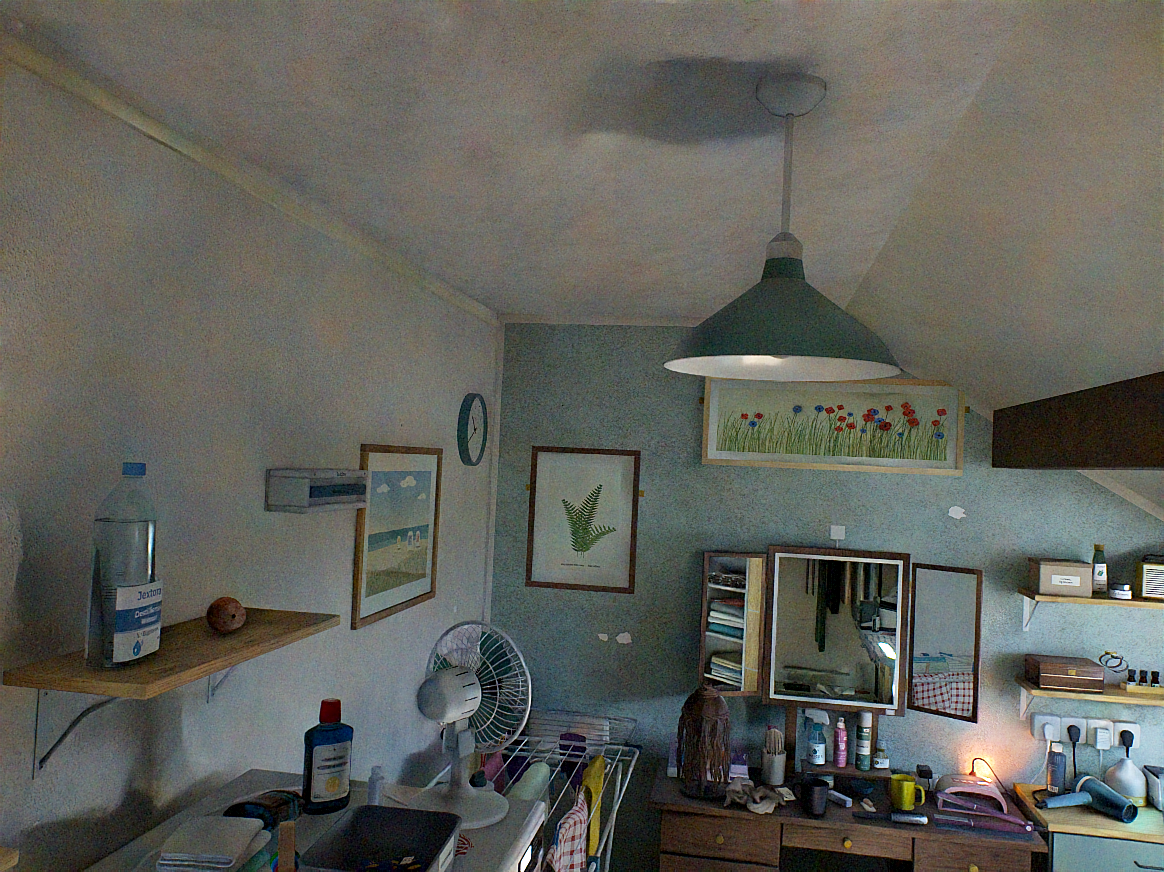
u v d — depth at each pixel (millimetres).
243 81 1433
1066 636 3250
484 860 1467
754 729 3423
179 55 1348
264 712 1990
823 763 3212
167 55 1350
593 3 1136
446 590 3177
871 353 1213
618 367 3562
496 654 1643
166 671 1316
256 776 1790
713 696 3083
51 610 1364
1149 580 3092
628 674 3512
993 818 2992
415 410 2812
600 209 2068
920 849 2871
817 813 2951
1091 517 3250
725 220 2111
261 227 1897
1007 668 3280
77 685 1256
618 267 2678
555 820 3539
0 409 1256
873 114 1446
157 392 1587
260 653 1528
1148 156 1242
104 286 1447
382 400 2557
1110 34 1056
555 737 3459
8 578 1282
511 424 3627
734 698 3440
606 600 3537
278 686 2046
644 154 1685
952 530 3329
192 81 1443
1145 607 3027
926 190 1793
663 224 2172
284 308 2003
